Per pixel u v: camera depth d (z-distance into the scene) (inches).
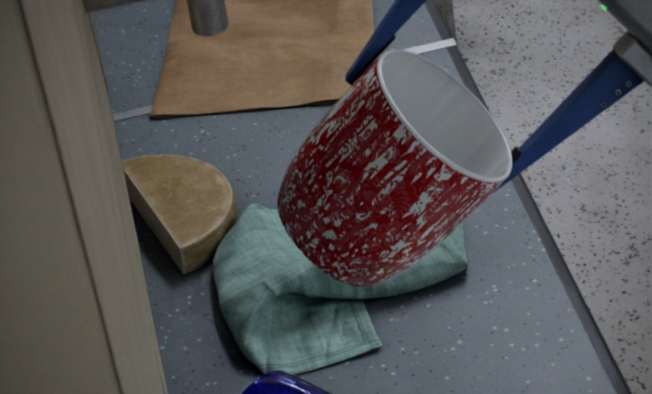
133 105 68.27
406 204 35.96
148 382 15.36
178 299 59.04
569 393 53.39
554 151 124.82
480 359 55.00
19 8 8.74
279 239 59.61
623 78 37.20
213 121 66.76
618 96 37.29
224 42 70.71
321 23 70.66
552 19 137.81
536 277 57.63
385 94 35.70
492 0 141.01
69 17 16.34
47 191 9.25
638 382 106.31
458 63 67.66
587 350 54.72
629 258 115.05
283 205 37.43
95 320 9.74
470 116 38.30
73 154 10.80
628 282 113.28
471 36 137.42
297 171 37.12
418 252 37.02
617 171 122.19
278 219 60.65
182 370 56.33
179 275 60.00
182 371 56.29
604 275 114.08
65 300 9.62
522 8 139.56
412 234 36.45
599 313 111.39
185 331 57.75
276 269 57.43
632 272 113.97
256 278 57.46
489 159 37.88
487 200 61.03
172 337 57.61
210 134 66.14
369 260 36.82
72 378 9.89
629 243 116.20
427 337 56.07
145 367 15.46
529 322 56.02
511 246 58.98
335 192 36.32
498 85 131.89
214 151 65.27
